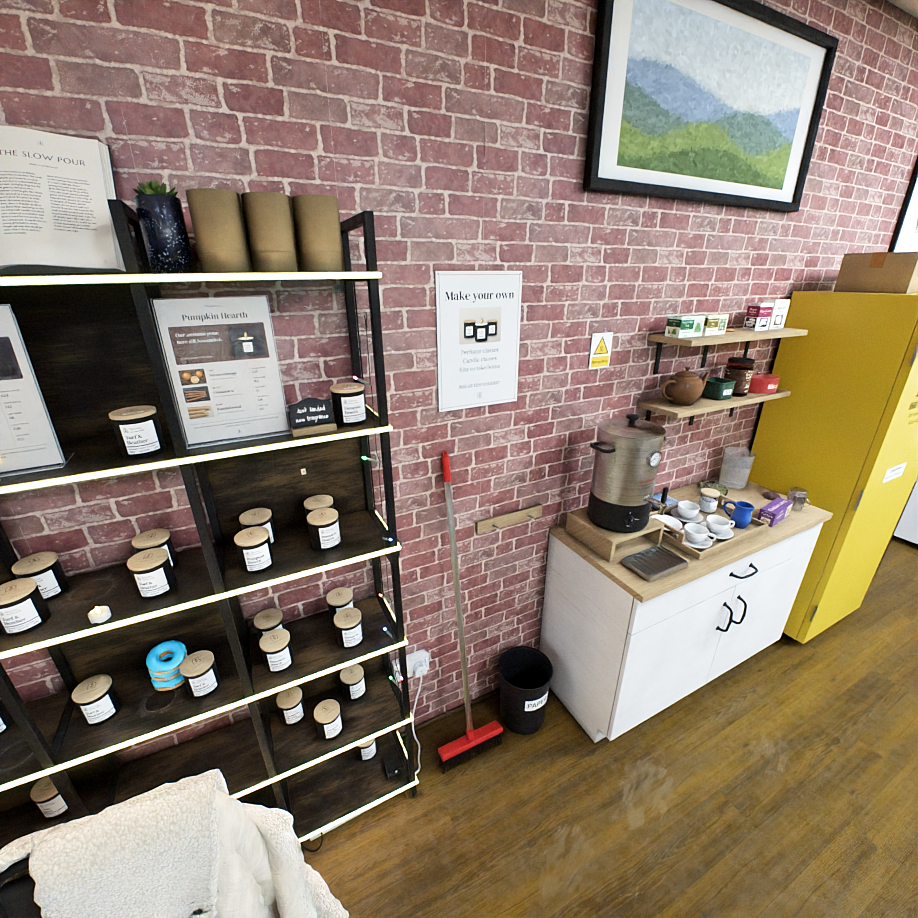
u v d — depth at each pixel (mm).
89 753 1018
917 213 2283
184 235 811
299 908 1090
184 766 1328
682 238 1623
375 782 1610
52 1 763
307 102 984
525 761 1769
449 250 1249
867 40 1701
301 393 1203
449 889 1390
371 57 1008
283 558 1154
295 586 1402
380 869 1440
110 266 809
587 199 1389
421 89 1076
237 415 975
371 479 1392
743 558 1705
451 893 1380
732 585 1745
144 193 767
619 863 1447
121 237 731
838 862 1430
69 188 803
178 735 1398
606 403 1742
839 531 2014
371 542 1222
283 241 854
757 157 1633
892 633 2367
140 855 836
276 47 926
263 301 935
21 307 872
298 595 1418
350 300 1143
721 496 1931
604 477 1577
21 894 791
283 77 949
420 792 1664
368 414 1160
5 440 807
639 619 1505
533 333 1474
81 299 911
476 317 1354
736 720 1918
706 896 1360
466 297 1316
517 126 1212
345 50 981
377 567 1478
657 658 1670
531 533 1808
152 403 1034
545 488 1754
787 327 2053
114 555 1131
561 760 1771
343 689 1535
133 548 1146
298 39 937
